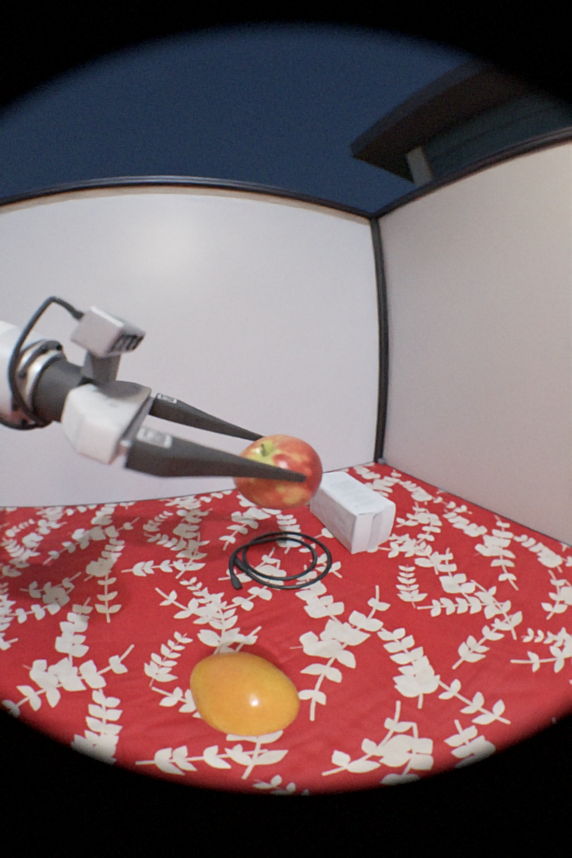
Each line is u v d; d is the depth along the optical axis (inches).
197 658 6.24
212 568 12.49
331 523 15.69
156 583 10.66
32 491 15.63
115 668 4.66
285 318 21.78
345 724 3.05
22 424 5.28
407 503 19.23
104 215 13.75
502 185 9.73
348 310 23.97
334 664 6.16
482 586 9.10
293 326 22.20
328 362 24.20
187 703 3.79
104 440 4.59
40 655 3.65
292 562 13.25
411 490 21.37
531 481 13.26
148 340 17.96
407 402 24.40
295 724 3.20
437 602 8.86
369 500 14.52
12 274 11.84
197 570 12.19
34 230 11.46
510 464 14.92
